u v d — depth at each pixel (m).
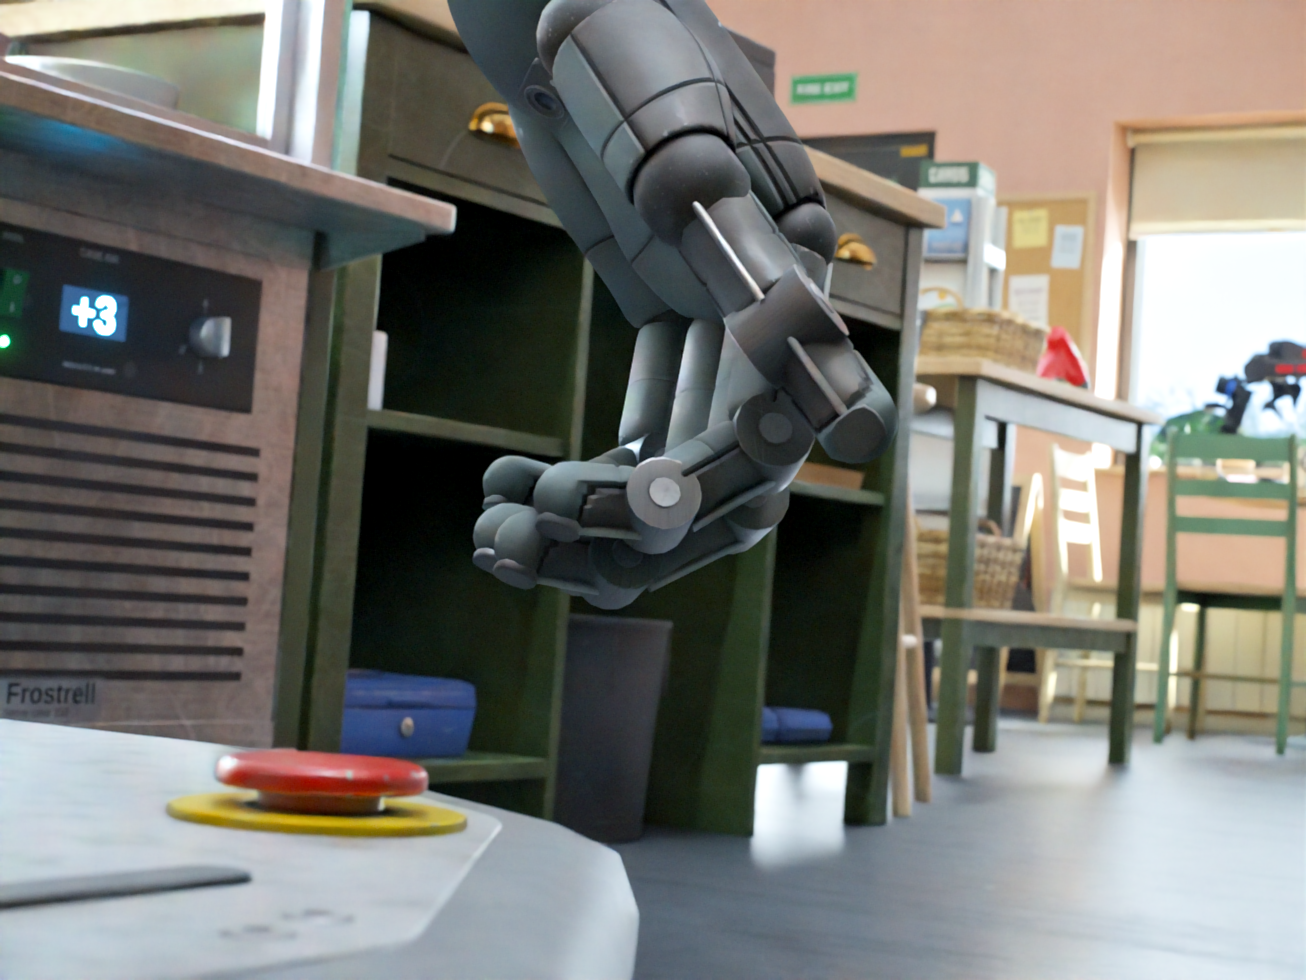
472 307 2.728
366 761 0.371
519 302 2.694
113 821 0.351
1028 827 3.429
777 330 0.506
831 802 3.635
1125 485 5.257
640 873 2.521
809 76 8.974
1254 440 6.223
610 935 0.316
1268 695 7.368
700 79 0.535
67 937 0.240
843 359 0.510
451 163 2.437
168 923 0.254
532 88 0.581
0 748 0.469
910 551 3.746
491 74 0.600
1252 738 6.869
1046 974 1.992
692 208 0.518
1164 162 8.369
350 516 2.303
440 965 0.244
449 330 2.742
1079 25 8.418
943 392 4.857
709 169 0.518
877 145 8.830
